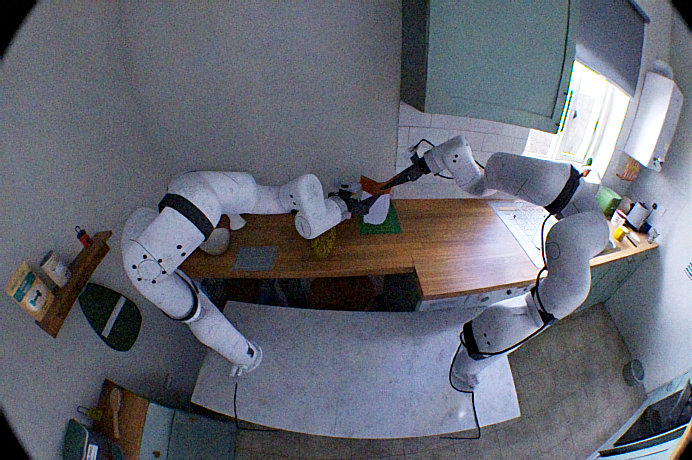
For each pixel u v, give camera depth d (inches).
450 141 21.54
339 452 35.14
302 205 19.15
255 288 47.70
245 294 46.12
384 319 30.54
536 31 14.37
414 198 45.55
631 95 21.83
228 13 20.30
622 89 21.77
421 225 38.83
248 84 29.13
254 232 38.56
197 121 31.84
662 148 20.92
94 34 10.30
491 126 34.78
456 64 19.14
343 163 40.34
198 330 16.86
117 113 22.24
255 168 39.70
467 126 35.13
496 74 19.34
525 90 20.11
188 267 31.97
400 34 25.18
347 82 30.53
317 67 28.58
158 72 23.83
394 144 38.11
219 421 30.90
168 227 9.59
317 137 36.67
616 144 33.00
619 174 38.99
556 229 9.65
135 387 22.52
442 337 27.72
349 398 22.24
